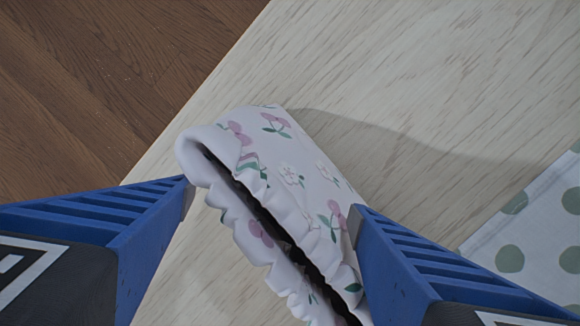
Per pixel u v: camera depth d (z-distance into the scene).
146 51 0.979
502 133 0.191
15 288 0.051
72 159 1.043
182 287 0.226
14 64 1.036
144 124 1.002
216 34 0.948
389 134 0.199
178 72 0.973
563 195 0.190
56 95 1.028
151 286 0.229
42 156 1.055
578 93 0.184
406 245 0.101
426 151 0.197
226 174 0.123
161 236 0.095
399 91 0.196
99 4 0.982
